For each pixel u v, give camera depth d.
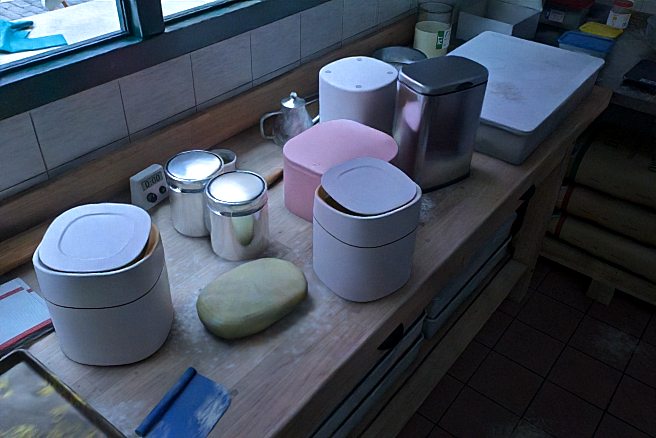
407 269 1.146
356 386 1.669
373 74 1.469
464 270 1.959
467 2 2.506
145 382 0.971
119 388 0.961
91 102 1.268
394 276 1.121
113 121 1.331
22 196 1.198
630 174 2.192
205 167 1.217
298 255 1.233
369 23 1.985
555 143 1.642
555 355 2.211
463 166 1.453
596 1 2.533
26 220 1.223
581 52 2.092
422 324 1.959
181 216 1.240
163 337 1.025
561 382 2.114
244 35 1.547
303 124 1.557
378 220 1.014
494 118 1.522
